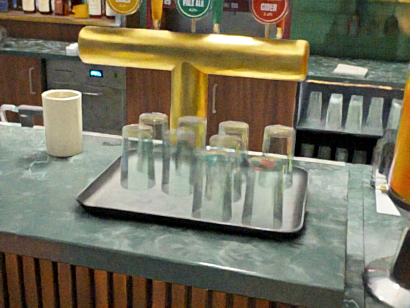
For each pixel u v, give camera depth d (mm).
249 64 1139
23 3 3506
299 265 760
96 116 3157
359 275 1072
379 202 1381
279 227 852
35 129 1282
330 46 3231
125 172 1041
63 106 1082
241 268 748
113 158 1122
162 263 770
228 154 1163
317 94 3328
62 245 807
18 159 1101
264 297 744
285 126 2827
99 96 3109
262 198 949
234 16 3177
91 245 795
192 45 1163
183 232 838
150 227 850
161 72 2910
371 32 3145
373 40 3157
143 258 776
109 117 3137
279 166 1053
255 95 2815
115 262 791
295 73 1124
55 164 1082
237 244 809
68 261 814
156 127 3024
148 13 3008
